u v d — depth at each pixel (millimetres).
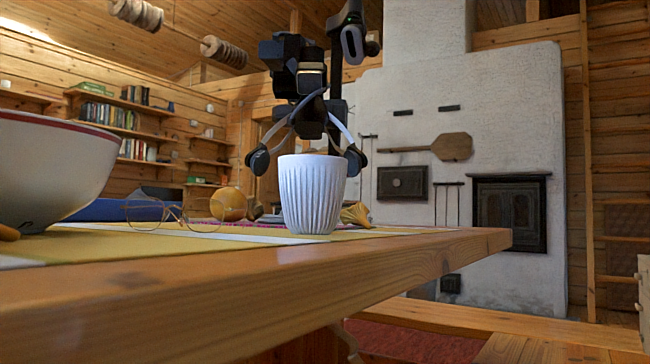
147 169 4772
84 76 4169
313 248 337
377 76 4040
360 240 451
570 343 1048
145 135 4516
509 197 3312
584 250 3616
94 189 409
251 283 207
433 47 4202
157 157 4890
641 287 2082
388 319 1365
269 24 5979
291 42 778
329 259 274
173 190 4857
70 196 380
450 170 3611
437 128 3698
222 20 5599
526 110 3346
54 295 134
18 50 3668
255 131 5688
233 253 282
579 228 3651
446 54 4128
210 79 6408
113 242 321
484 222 3391
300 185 495
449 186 3604
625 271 3409
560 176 3194
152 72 6146
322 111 711
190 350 174
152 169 4829
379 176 3906
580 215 3653
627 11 3601
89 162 385
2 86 3428
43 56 3843
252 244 339
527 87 3357
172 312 167
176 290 168
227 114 5880
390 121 3929
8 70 3600
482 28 7514
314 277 257
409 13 4363
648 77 3488
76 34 5022
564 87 3798
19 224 367
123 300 149
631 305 3352
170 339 165
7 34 3597
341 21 1319
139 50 5627
